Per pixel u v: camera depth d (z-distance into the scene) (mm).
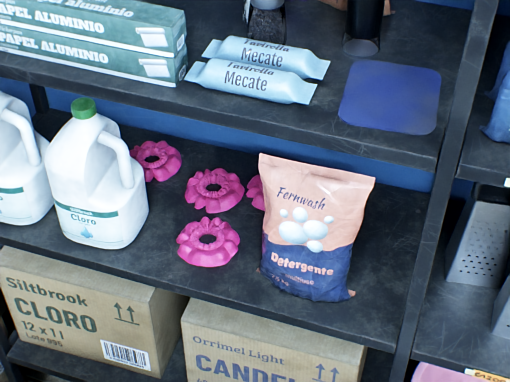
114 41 1104
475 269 1391
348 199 1209
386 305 1383
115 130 1432
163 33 1065
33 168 1471
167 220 1535
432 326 1350
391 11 1276
